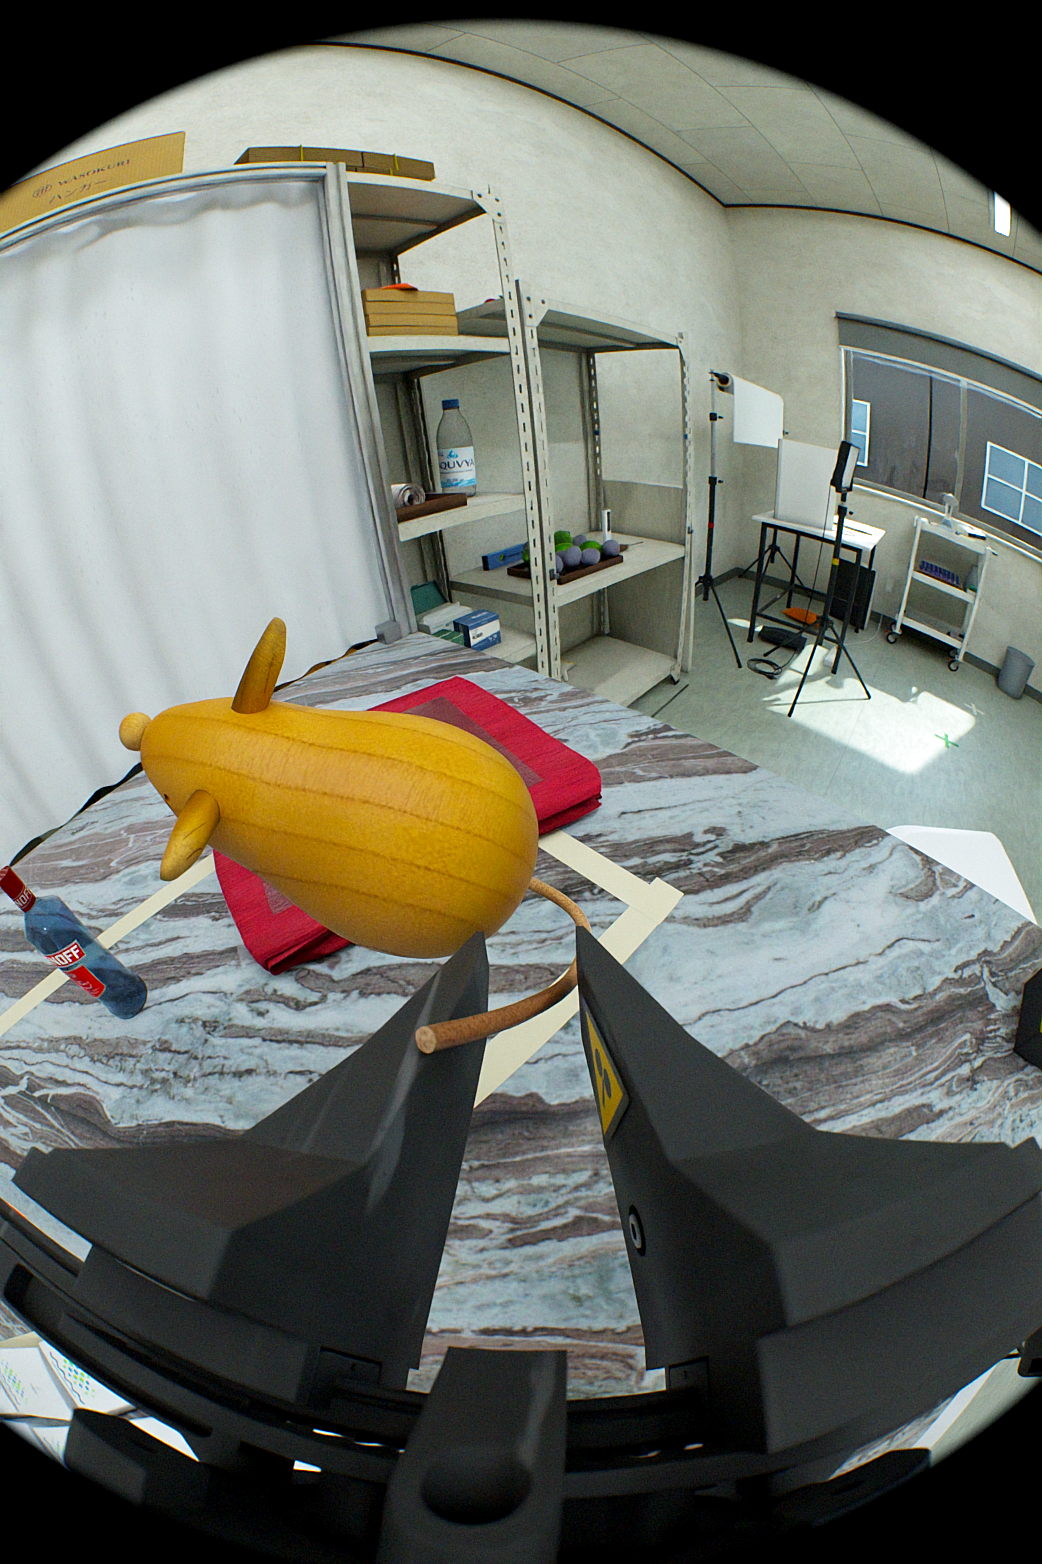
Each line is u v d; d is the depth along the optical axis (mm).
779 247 1231
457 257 855
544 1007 80
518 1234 189
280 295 342
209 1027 288
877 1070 216
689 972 294
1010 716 1734
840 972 271
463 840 100
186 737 95
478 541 1550
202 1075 261
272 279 317
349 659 696
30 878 416
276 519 545
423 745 104
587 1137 227
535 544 1124
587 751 472
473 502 989
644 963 304
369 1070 56
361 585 680
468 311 794
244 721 98
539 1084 253
